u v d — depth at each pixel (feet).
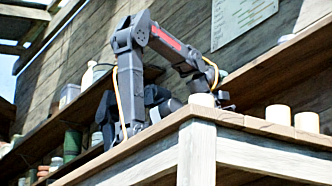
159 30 6.264
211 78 6.699
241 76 6.921
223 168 5.043
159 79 10.000
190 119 4.091
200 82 6.592
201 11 9.313
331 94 6.572
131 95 5.796
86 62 12.989
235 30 8.366
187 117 4.087
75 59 13.587
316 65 6.606
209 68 6.801
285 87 7.130
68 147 11.437
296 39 6.178
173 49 6.364
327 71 6.699
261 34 7.883
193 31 9.384
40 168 12.444
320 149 4.519
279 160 4.324
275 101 7.350
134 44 5.923
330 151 4.565
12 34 16.783
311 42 6.165
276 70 6.751
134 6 11.468
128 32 5.919
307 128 4.785
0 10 14.799
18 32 16.644
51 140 12.938
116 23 12.032
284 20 7.539
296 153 4.408
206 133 4.081
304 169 4.399
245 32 8.199
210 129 4.103
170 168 4.274
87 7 13.645
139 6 11.276
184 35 9.625
